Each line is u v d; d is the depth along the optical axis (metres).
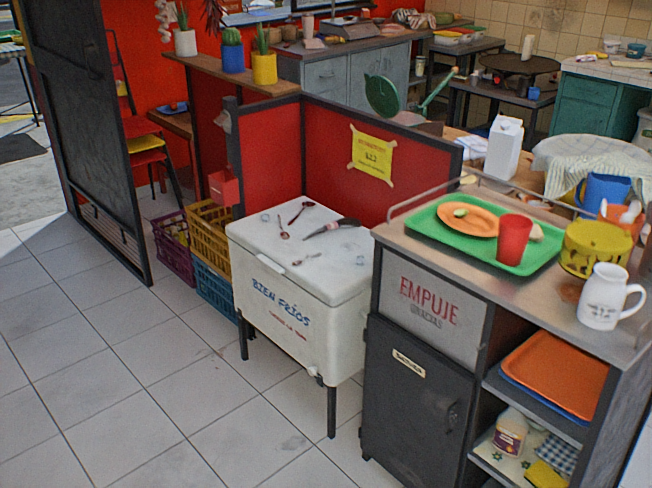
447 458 1.659
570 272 1.314
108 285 2.994
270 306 2.110
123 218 2.924
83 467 2.036
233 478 1.997
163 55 2.787
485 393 1.554
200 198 3.547
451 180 1.849
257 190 2.333
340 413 2.252
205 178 3.200
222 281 2.913
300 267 1.918
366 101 4.204
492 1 4.521
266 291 2.092
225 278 2.602
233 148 2.147
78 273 3.093
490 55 4.298
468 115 5.061
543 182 2.082
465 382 1.488
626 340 1.181
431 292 1.503
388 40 4.077
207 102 2.890
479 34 4.450
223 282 2.920
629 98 3.661
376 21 4.520
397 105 2.393
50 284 3.000
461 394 1.516
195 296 2.914
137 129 3.240
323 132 2.277
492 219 1.588
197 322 2.734
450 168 1.835
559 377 1.451
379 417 1.857
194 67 2.601
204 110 2.942
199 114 2.996
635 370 1.296
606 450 1.456
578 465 1.319
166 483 1.979
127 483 1.978
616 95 3.534
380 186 2.134
